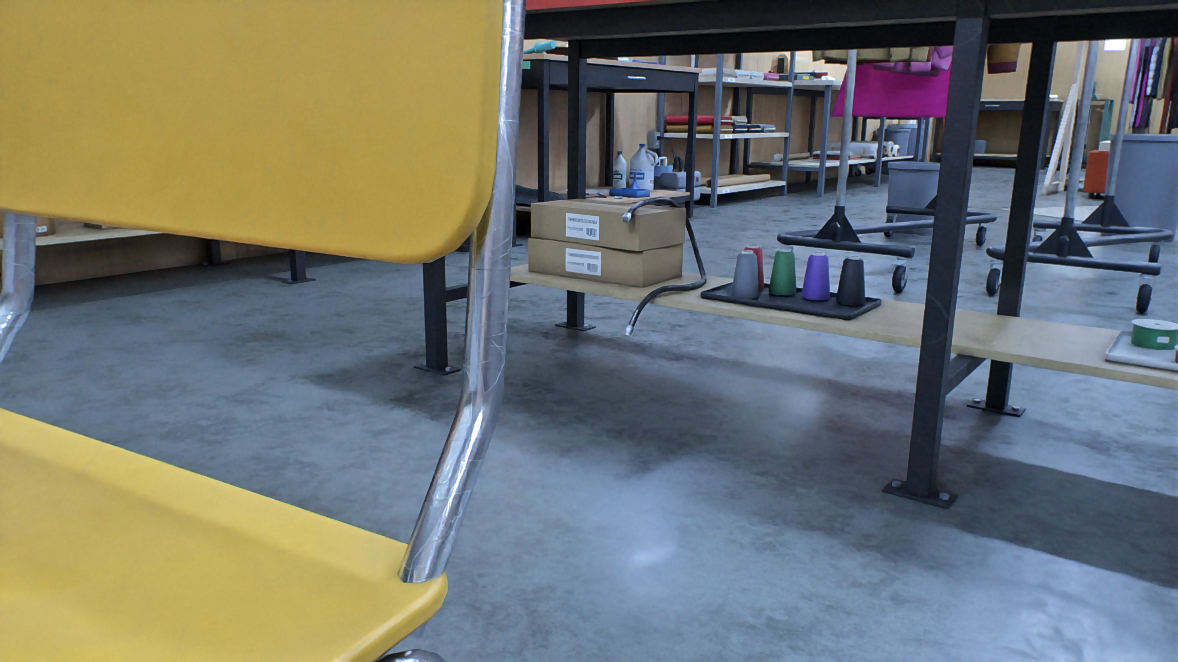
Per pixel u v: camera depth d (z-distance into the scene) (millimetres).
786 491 1491
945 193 1352
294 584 340
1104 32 1676
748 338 2507
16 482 429
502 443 1688
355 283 3225
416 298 2982
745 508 1424
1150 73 8794
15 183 493
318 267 3541
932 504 1446
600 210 2134
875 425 1815
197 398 1928
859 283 1901
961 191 1338
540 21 1766
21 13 482
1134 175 4545
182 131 418
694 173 5366
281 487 1481
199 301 2891
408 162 348
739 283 1961
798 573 1225
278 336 2460
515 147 359
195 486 426
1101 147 6868
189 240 3526
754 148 7476
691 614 1121
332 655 296
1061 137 7343
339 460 1597
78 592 333
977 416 1879
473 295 360
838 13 1407
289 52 379
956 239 1355
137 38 432
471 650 1040
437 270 2092
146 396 1937
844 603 1151
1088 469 1604
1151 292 2877
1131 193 4571
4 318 541
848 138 3229
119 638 304
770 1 1471
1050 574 1234
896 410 1910
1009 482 1542
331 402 1912
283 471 1546
